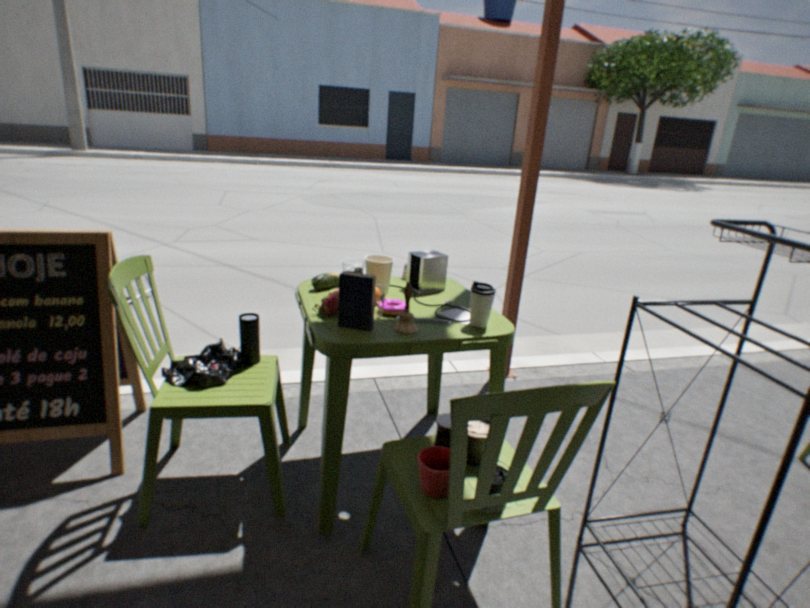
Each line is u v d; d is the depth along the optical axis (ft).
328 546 5.652
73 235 6.082
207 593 5.003
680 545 6.009
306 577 5.253
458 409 3.374
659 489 6.948
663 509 6.576
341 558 5.509
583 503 6.585
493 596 5.187
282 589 5.101
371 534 5.613
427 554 4.030
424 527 4.044
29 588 4.923
